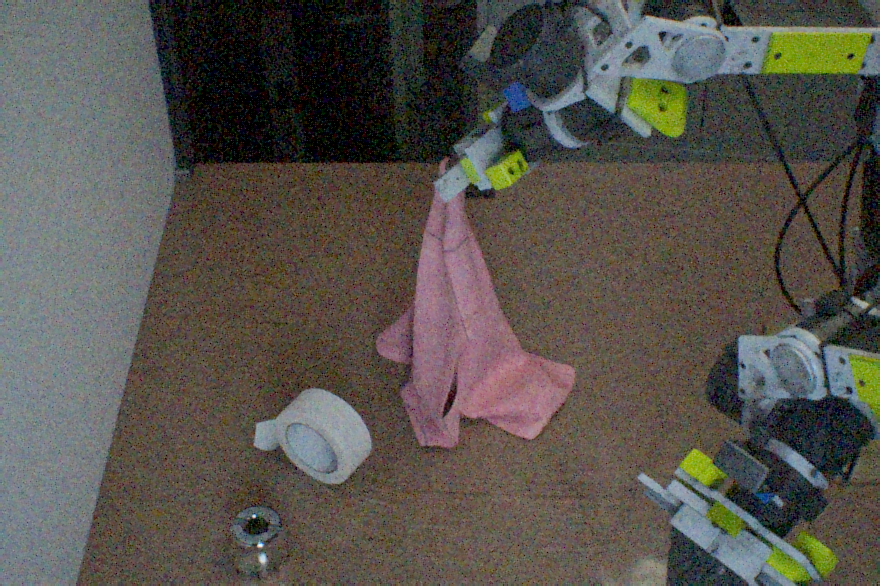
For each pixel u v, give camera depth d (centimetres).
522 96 127.5
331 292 171.8
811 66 121.6
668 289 170.7
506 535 145.6
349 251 177.0
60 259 137.1
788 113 293.6
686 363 162.0
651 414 156.7
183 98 182.6
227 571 143.4
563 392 157.2
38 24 130.2
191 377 162.4
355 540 145.7
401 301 170.4
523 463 152.3
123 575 143.3
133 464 153.6
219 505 149.3
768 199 182.0
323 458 151.4
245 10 267.3
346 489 150.4
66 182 139.0
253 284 173.2
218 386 161.3
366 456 149.3
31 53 128.2
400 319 158.9
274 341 166.2
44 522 132.4
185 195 185.5
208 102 246.7
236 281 173.6
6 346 121.8
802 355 112.2
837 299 114.0
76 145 142.3
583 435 154.8
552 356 163.3
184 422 157.6
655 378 160.5
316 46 264.6
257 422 157.4
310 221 181.2
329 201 183.9
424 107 349.0
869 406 117.9
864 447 151.2
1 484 120.6
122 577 143.2
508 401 155.5
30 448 128.3
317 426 145.3
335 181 186.7
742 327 165.9
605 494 149.0
